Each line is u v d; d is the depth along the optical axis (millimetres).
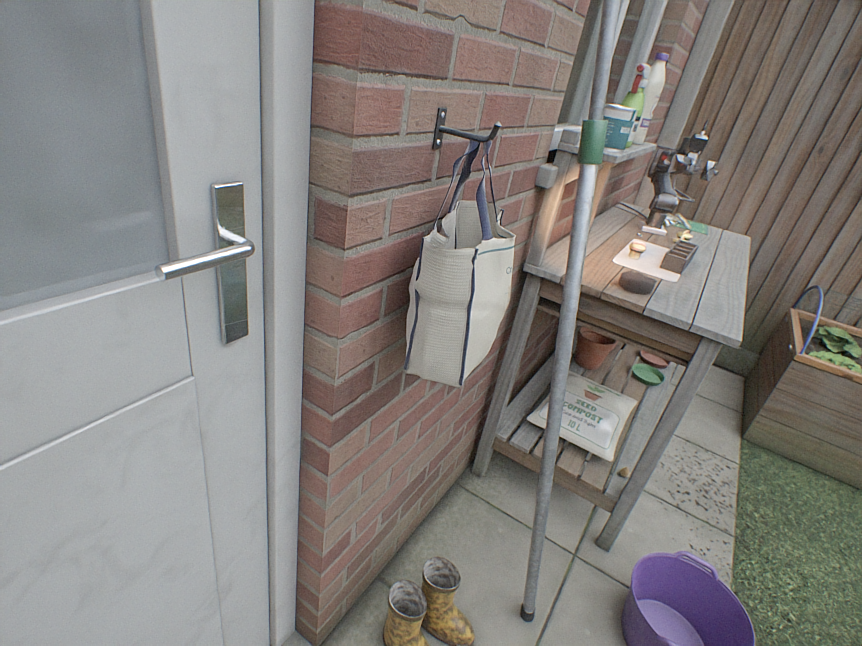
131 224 996
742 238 1991
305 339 772
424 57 640
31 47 756
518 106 945
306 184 645
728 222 2522
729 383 2621
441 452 1428
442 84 699
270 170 596
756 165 2377
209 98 507
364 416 905
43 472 505
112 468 576
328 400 795
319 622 1124
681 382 1235
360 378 835
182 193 523
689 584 1372
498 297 747
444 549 1468
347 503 995
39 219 855
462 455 1656
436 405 1226
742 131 2357
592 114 794
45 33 764
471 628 1228
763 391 2194
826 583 1580
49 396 487
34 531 522
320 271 698
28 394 469
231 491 799
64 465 522
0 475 469
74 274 940
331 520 961
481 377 1477
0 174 785
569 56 1065
